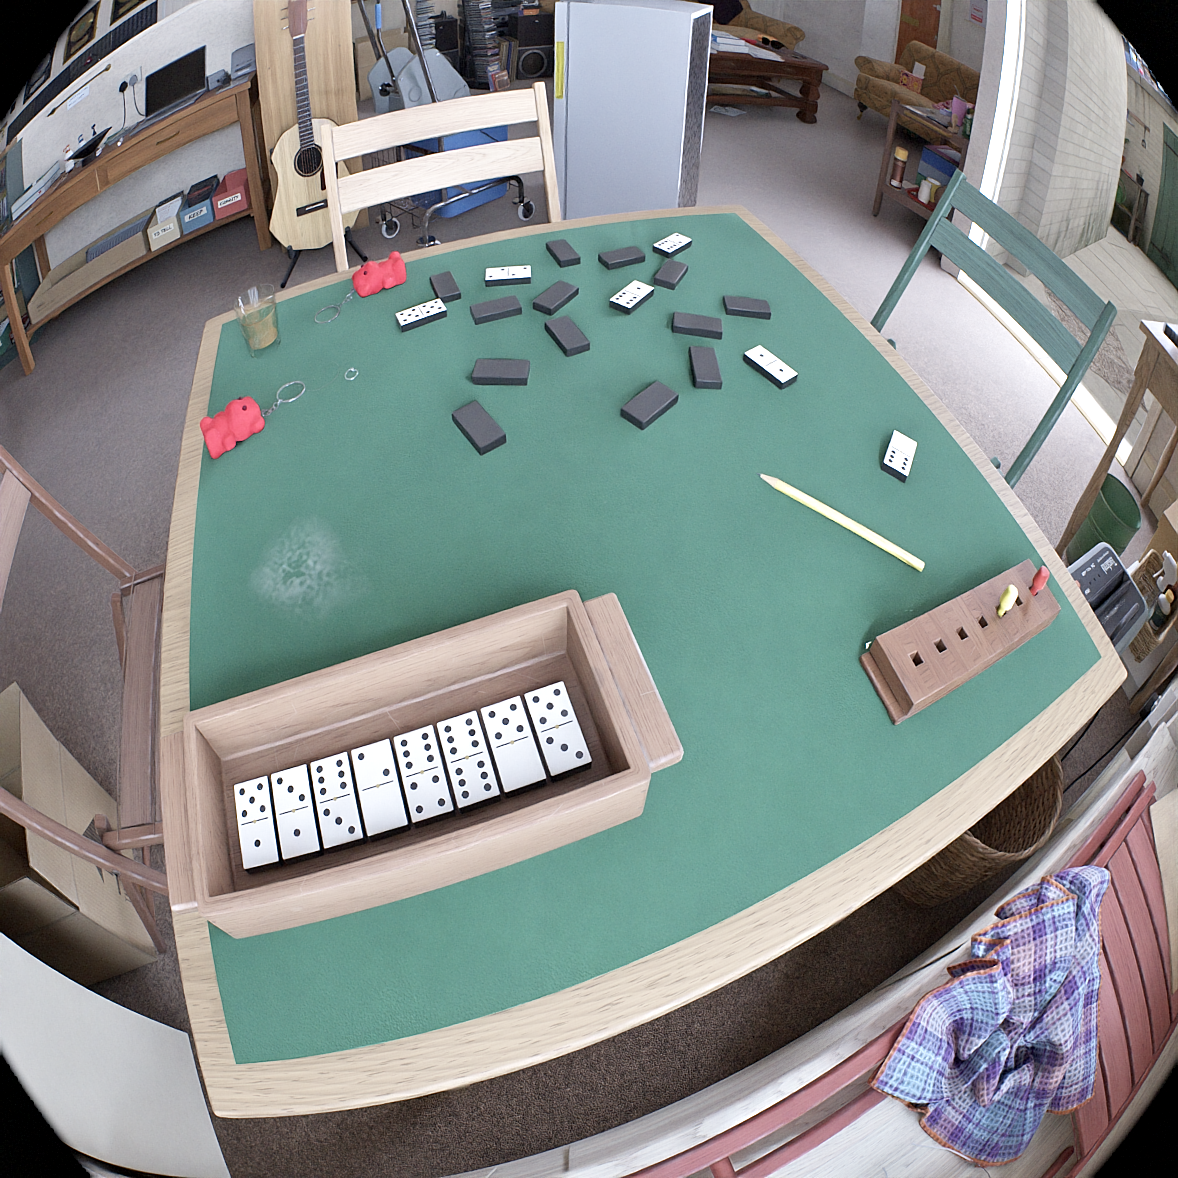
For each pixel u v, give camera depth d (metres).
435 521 0.480
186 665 0.402
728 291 0.685
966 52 4.050
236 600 0.434
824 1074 0.445
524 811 0.315
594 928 0.325
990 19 1.476
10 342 2.098
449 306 0.650
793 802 0.367
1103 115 2.281
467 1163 0.749
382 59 1.732
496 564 0.459
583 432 0.539
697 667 0.418
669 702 0.404
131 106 1.832
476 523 0.480
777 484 0.504
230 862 0.321
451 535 0.473
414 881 0.314
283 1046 0.270
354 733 0.378
